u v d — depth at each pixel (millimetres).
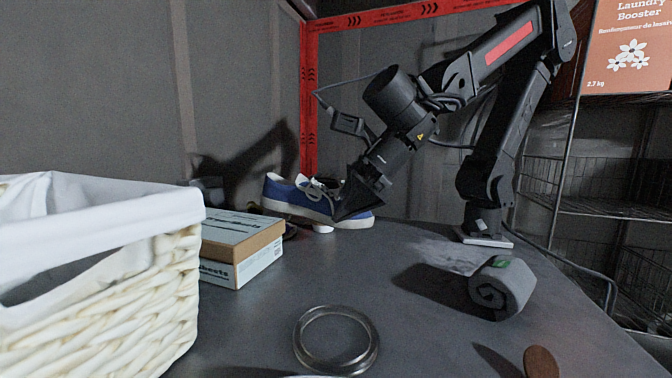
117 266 170
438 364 202
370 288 306
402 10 964
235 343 220
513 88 434
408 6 955
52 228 115
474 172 430
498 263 276
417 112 322
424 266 363
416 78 323
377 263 370
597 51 593
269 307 268
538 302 284
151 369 178
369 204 336
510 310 240
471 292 267
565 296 296
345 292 297
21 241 106
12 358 112
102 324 148
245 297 285
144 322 172
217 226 343
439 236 482
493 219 436
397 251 412
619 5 566
